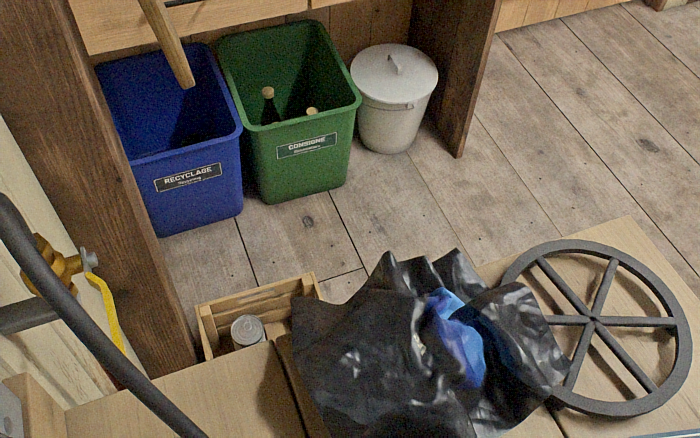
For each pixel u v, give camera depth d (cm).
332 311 59.3
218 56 167.3
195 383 55.3
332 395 49.4
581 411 53.4
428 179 188.4
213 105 180.8
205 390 54.9
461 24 167.6
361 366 50.0
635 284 63.3
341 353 50.5
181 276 164.8
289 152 163.4
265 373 56.1
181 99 180.6
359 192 184.3
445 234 176.3
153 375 130.6
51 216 81.3
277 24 178.9
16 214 42.3
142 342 119.0
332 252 171.2
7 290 54.7
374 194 184.1
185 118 186.1
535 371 51.7
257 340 141.5
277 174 169.1
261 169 166.0
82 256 48.0
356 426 48.6
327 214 179.0
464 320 54.4
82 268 48.0
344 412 49.0
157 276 105.0
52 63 68.2
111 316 45.0
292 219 177.4
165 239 171.6
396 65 174.8
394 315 51.6
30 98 70.4
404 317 50.9
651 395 53.9
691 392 56.6
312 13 180.7
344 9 184.0
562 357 55.8
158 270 104.1
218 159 154.9
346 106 157.5
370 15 189.5
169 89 176.5
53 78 69.6
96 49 116.2
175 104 181.0
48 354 61.5
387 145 189.7
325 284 165.0
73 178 81.7
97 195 85.6
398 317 51.2
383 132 184.5
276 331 154.9
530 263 62.1
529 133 201.9
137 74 169.0
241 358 56.9
